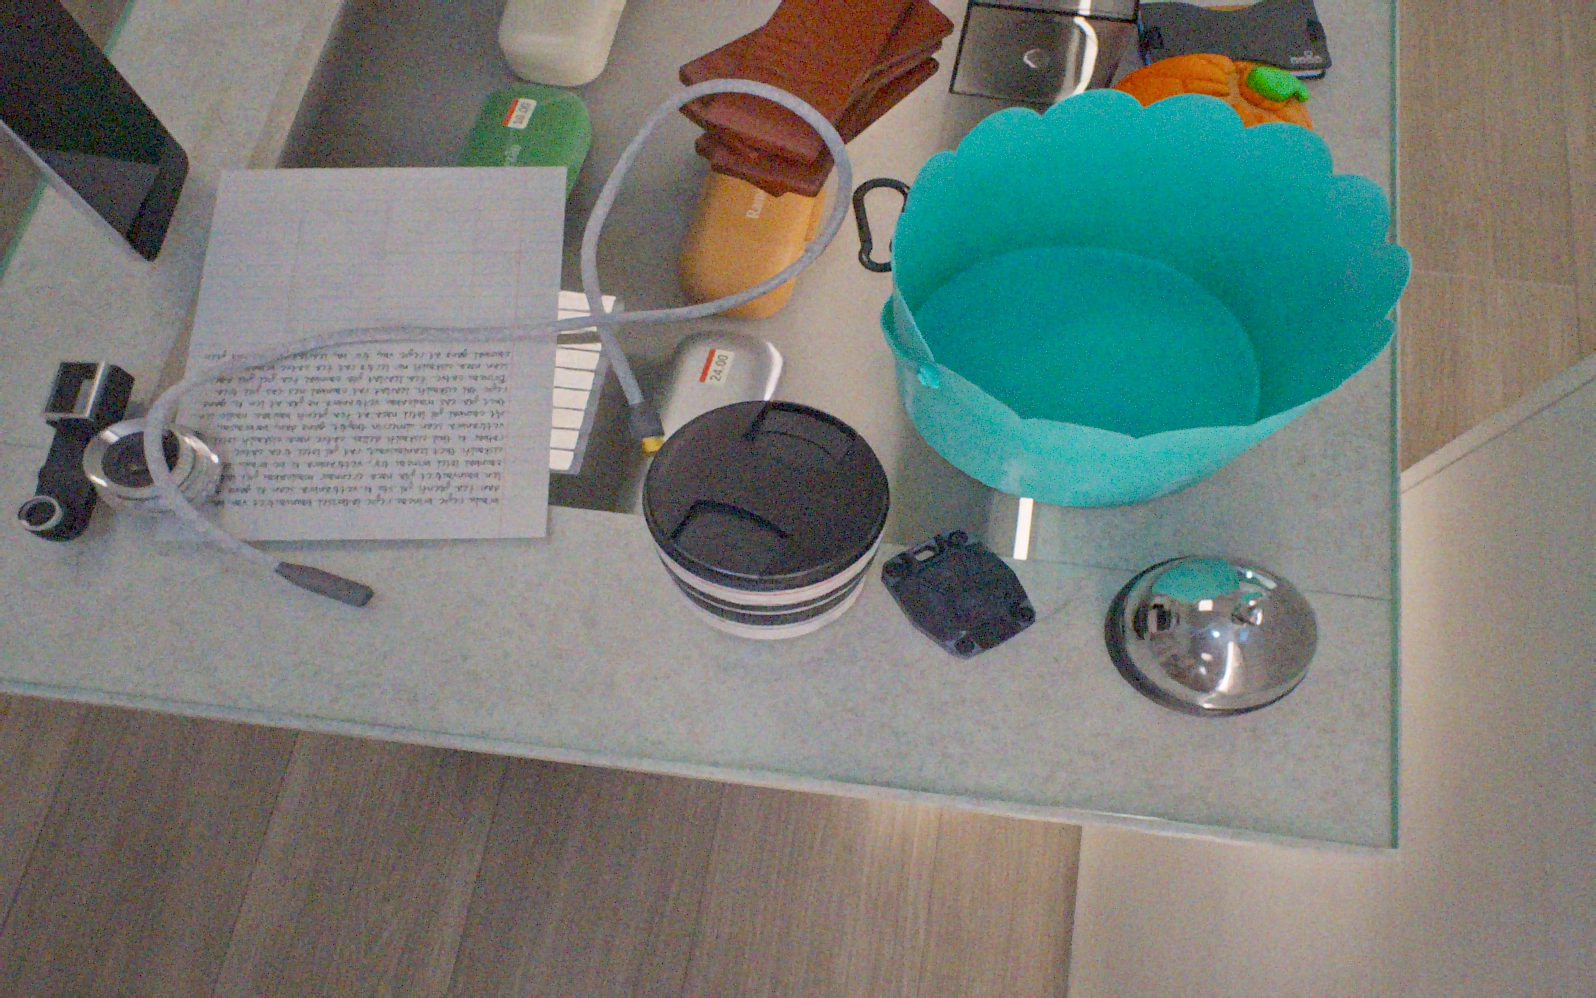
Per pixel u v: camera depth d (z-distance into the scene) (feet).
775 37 2.033
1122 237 2.051
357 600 1.834
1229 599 1.696
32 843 4.644
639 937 4.520
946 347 2.021
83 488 1.881
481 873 4.604
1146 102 1.985
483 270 2.083
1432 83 5.967
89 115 1.858
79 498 1.875
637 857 4.625
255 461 1.952
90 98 1.856
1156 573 1.791
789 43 2.029
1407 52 6.037
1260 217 1.866
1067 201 1.968
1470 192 5.733
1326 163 1.713
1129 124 1.788
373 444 1.963
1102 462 1.664
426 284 2.072
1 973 4.474
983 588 1.825
